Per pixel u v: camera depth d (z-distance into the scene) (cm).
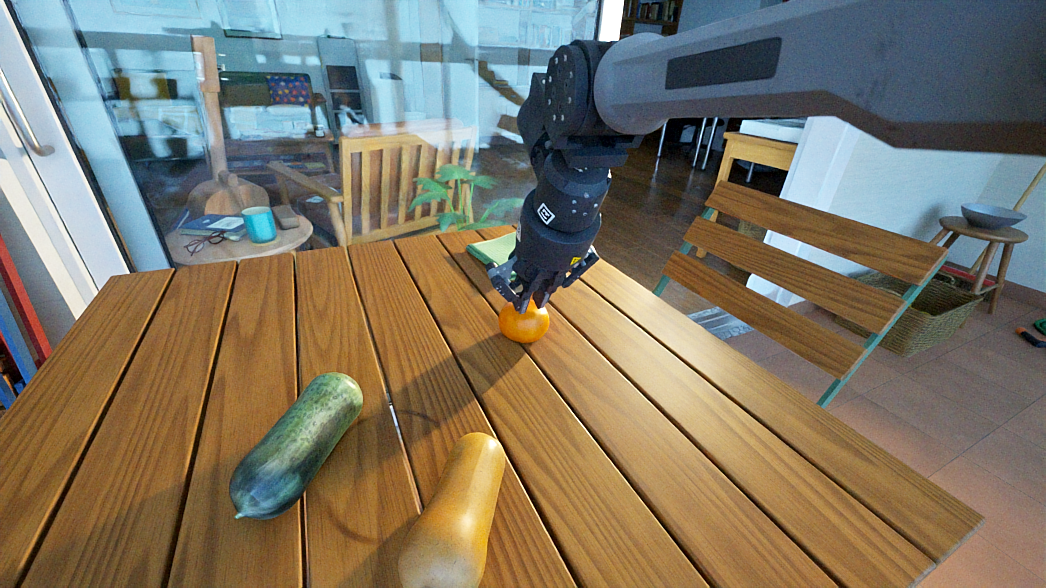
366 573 30.1
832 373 67.5
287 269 70.8
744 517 35.1
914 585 31.1
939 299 200.0
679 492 36.9
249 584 29.1
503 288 44.1
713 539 33.3
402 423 42.4
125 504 33.8
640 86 21.3
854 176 173.1
